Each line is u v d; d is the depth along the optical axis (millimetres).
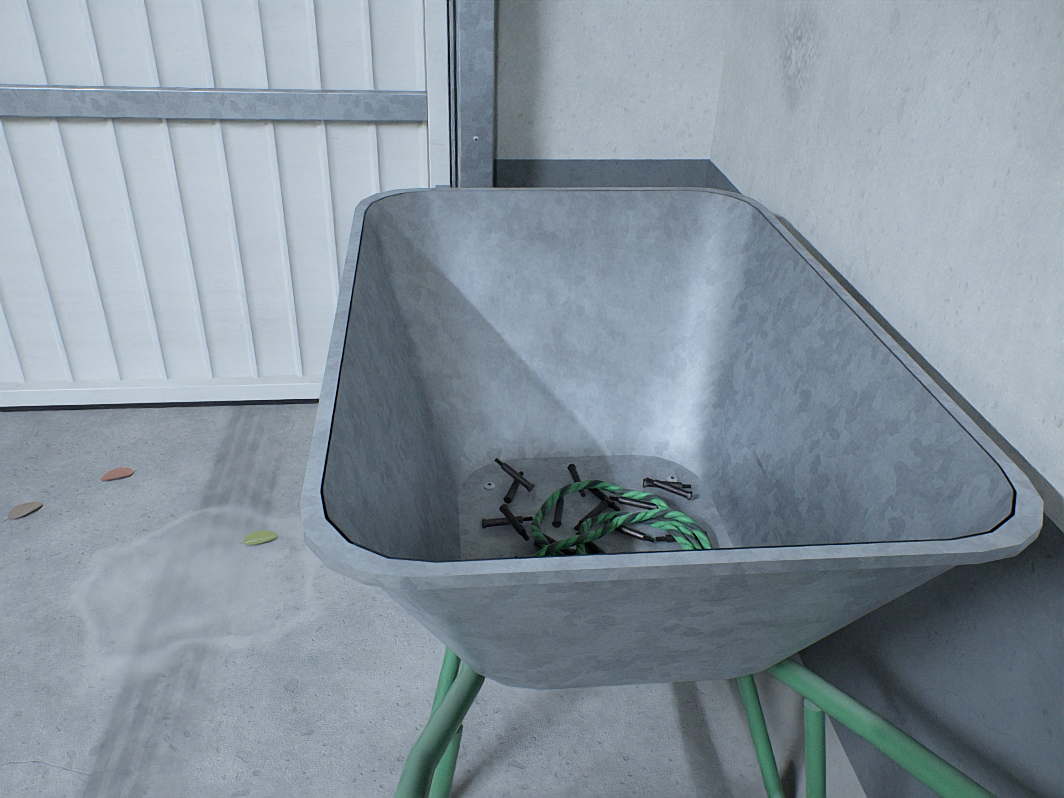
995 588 900
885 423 917
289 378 1961
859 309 1029
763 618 769
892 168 1077
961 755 969
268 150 1717
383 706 1288
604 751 1235
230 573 1513
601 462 1250
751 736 1264
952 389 964
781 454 1077
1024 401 849
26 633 1388
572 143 1731
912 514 846
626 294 1332
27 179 1701
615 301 1327
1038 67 820
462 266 1317
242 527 1616
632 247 1350
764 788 1194
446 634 770
